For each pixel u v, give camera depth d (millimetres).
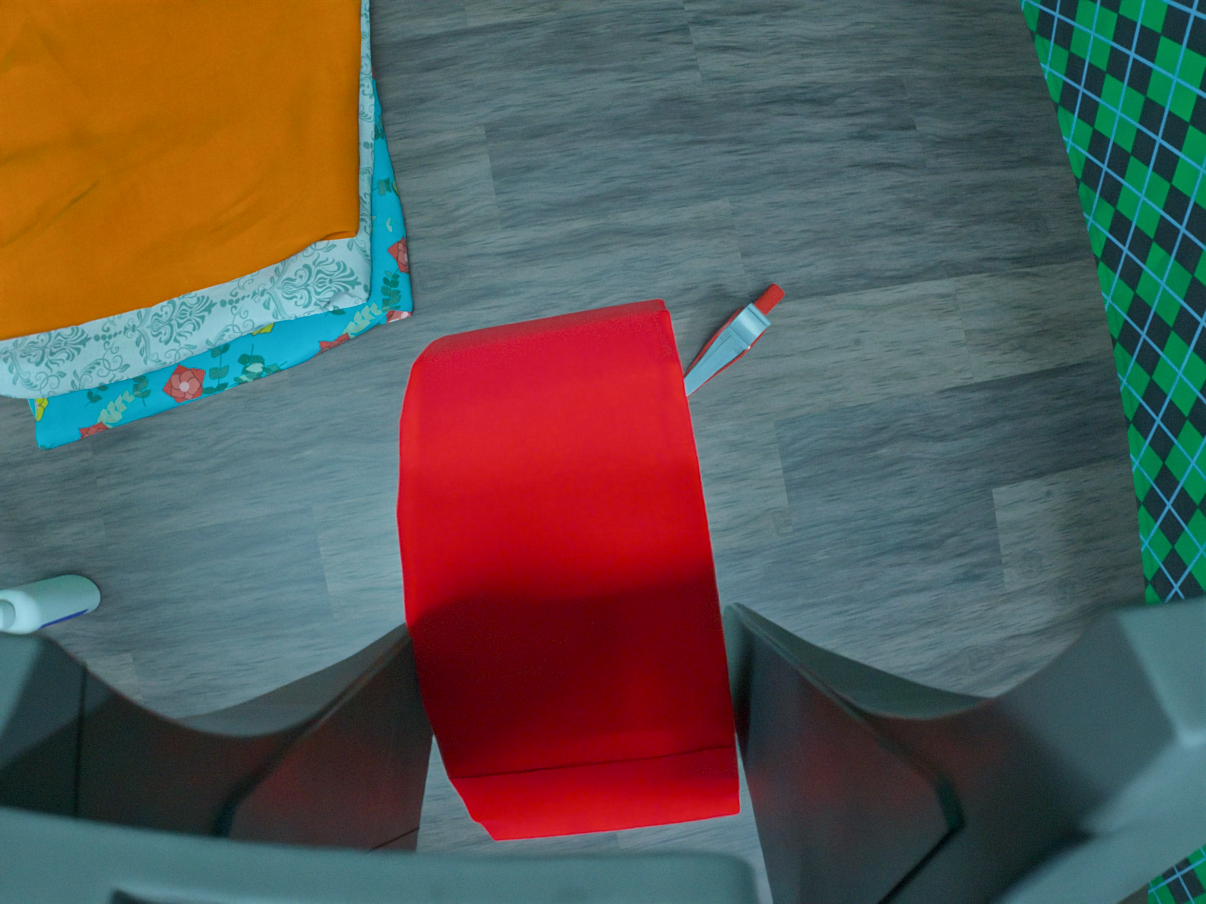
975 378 502
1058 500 507
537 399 138
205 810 58
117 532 455
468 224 477
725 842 483
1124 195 465
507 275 478
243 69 442
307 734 81
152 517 457
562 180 482
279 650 462
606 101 485
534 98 482
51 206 428
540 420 135
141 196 430
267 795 69
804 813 102
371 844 100
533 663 126
